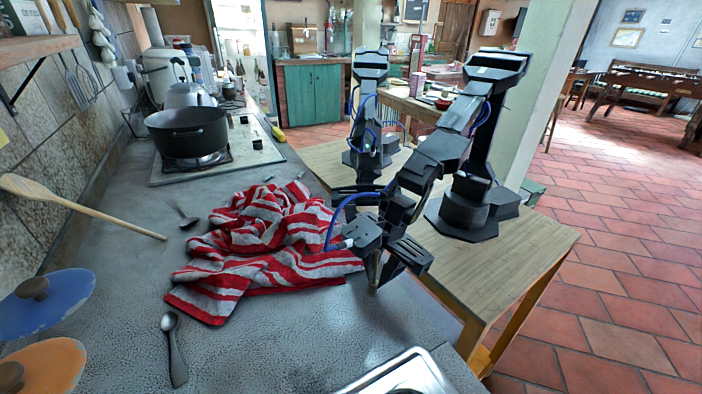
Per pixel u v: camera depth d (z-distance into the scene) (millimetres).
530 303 897
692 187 2751
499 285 586
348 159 1076
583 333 1377
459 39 5162
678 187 2741
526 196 1723
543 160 3187
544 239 719
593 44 6267
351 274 538
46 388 251
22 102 516
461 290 572
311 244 544
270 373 382
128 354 395
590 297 1563
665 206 2420
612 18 5867
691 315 1473
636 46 5638
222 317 437
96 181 722
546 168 3005
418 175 398
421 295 1255
